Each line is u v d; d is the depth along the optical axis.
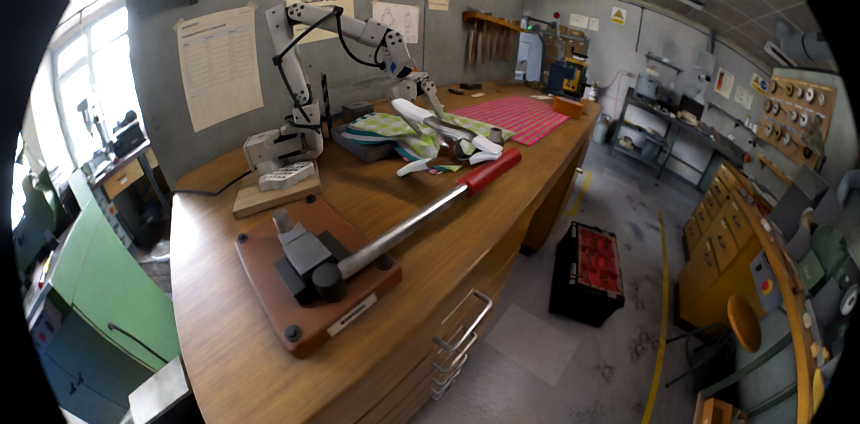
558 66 1.000
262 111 0.494
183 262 0.197
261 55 0.413
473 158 0.283
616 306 0.893
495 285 0.487
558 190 1.086
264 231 0.223
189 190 0.312
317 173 0.335
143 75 0.183
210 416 0.087
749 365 0.224
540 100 0.917
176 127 0.316
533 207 0.360
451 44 0.905
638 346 0.900
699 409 0.348
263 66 0.433
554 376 0.855
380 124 0.474
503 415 0.738
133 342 0.243
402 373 0.268
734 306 0.479
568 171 1.006
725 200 0.934
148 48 0.161
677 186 2.434
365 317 0.187
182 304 0.155
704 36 1.314
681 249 1.461
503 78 1.382
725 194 0.946
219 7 0.252
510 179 0.368
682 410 0.531
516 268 1.351
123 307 0.268
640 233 1.616
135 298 0.357
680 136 2.386
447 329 0.333
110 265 0.268
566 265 1.167
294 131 0.297
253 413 0.104
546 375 0.863
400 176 0.360
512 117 0.631
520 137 0.507
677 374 0.704
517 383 0.846
